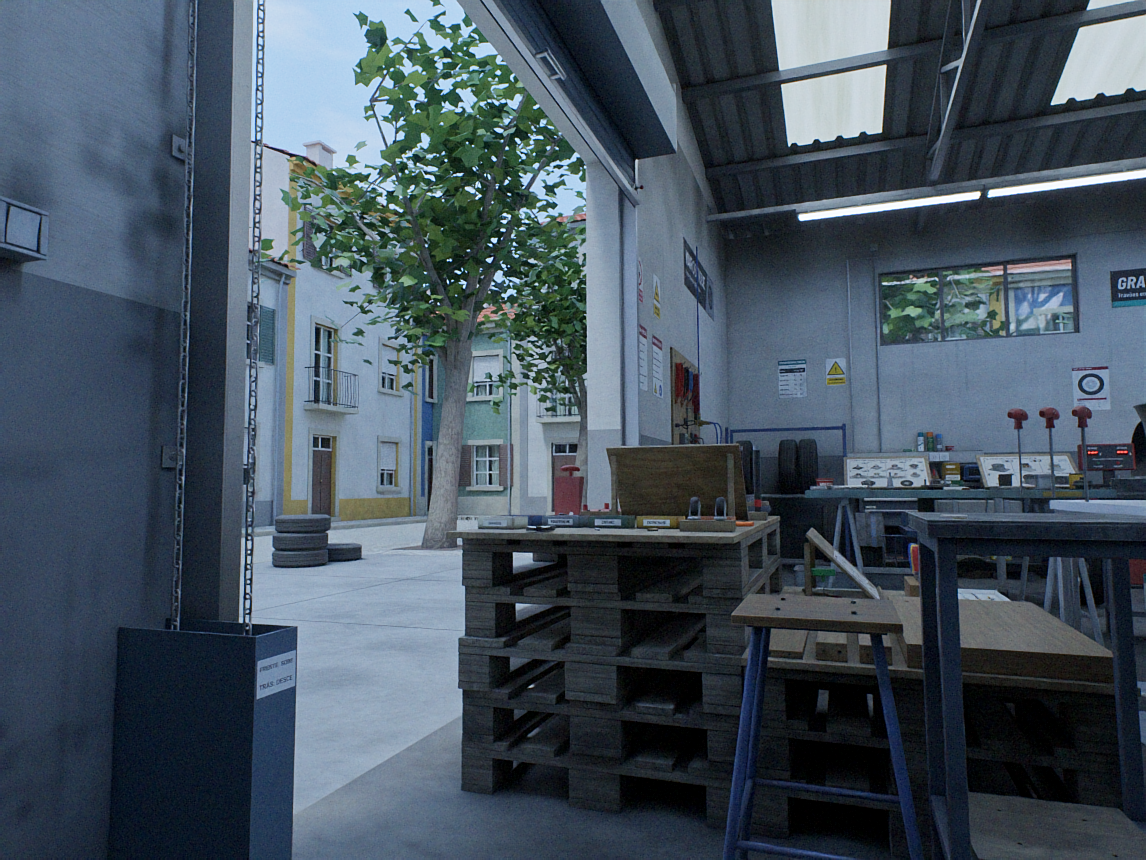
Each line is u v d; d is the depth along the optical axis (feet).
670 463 8.531
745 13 18.450
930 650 5.221
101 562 4.256
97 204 4.302
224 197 4.793
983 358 25.138
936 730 5.177
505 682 7.280
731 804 4.618
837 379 26.655
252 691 3.988
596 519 7.326
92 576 4.204
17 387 3.858
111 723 4.289
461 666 7.057
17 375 3.860
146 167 4.613
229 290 4.745
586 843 6.002
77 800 4.096
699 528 6.618
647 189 16.855
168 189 4.756
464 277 40.565
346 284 37.491
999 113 21.325
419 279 34.580
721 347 26.698
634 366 14.397
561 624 7.735
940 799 5.079
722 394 26.592
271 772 4.084
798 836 6.114
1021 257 24.960
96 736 4.204
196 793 4.065
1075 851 4.246
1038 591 20.394
